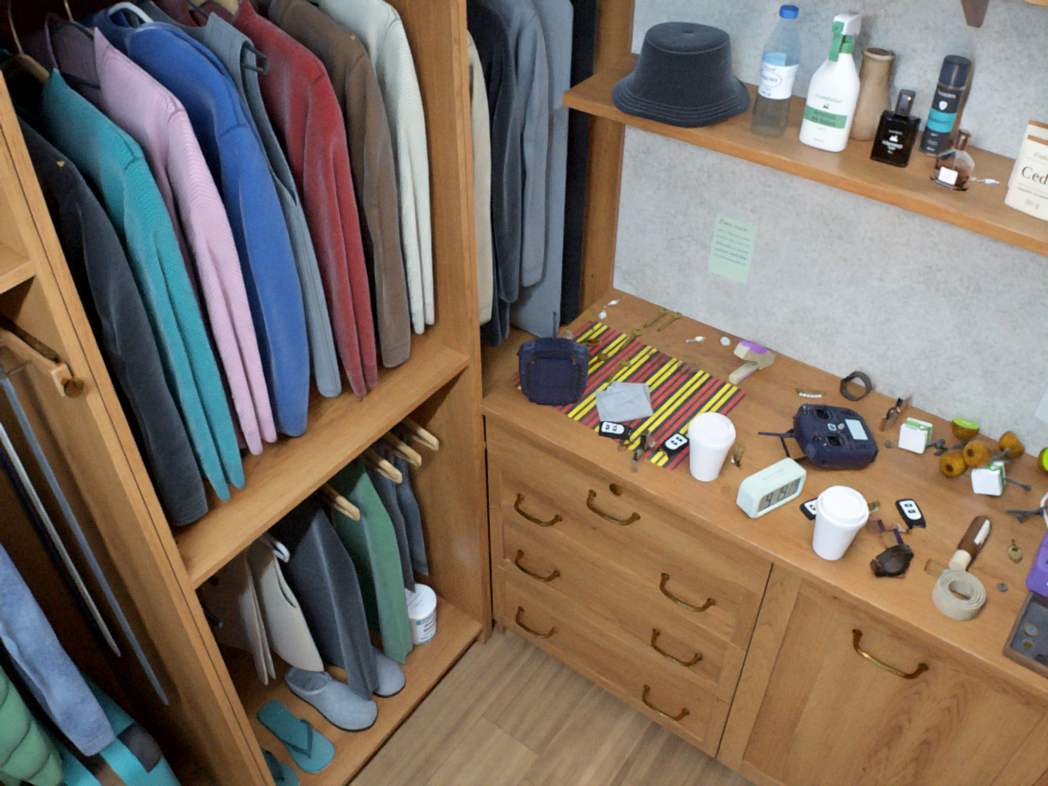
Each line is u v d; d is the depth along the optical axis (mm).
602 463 1820
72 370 1084
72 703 1364
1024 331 1721
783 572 1687
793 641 1791
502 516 2181
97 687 1721
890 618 1559
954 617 1536
